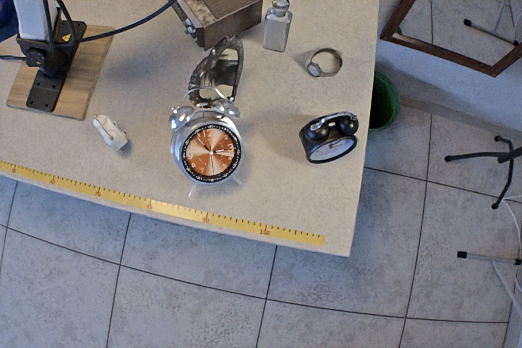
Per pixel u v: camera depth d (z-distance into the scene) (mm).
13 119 648
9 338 1246
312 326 1361
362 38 729
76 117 643
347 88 702
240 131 670
